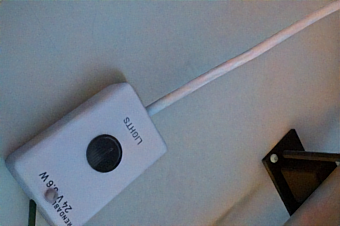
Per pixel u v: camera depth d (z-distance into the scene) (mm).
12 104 202
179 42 258
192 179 260
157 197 246
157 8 249
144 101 243
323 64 336
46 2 212
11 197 200
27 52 207
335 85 344
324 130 334
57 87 214
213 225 268
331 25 343
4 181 199
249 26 291
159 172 247
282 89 308
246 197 285
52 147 188
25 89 205
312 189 283
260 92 295
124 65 236
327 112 337
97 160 198
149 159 216
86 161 197
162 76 250
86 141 197
